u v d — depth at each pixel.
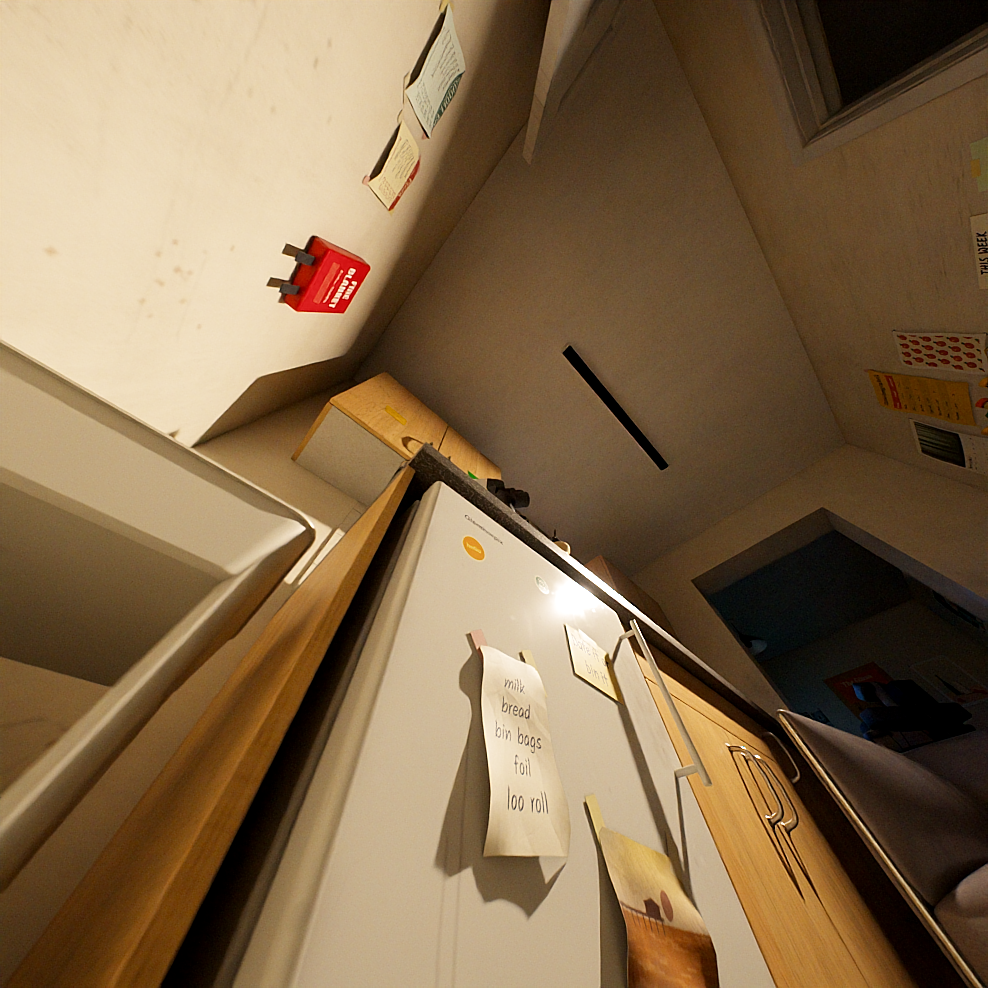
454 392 1.941
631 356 1.854
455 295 1.667
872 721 1.758
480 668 0.308
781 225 1.414
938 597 2.731
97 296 0.411
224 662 0.624
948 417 1.437
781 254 1.521
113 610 0.252
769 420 2.094
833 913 0.577
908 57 1.267
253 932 0.149
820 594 3.093
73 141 0.301
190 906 0.138
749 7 0.969
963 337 1.161
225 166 0.433
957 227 0.966
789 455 2.241
